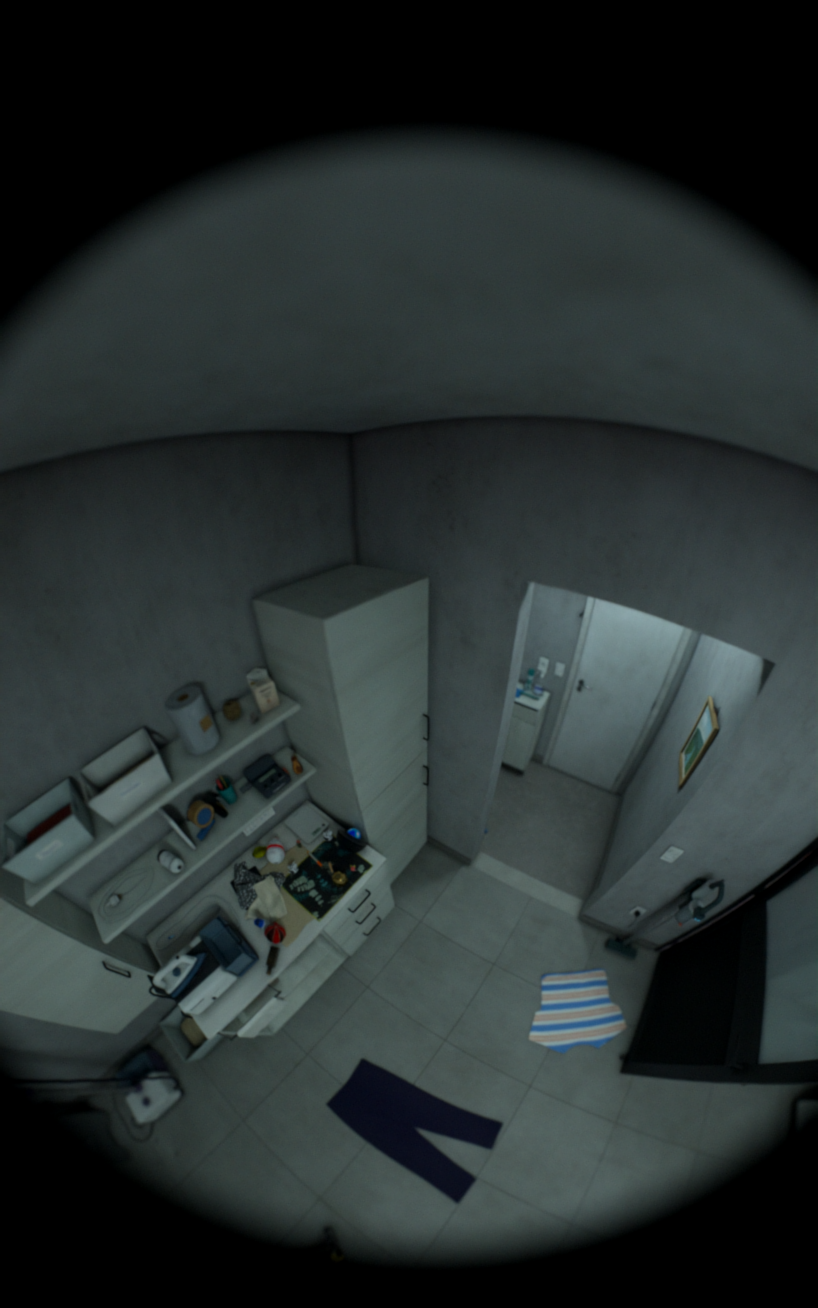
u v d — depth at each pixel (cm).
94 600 65.4
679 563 78.9
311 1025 135.1
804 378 16.1
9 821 49.1
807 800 75.1
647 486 73.4
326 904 131.5
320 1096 99.6
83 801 73.9
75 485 48.5
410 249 14.8
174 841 105.3
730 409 34.4
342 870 147.2
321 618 94.9
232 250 11.2
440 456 105.0
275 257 13.4
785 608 62.6
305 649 107.1
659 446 65.0
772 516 54.6
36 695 56.0
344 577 131.3
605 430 71.3
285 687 130.9
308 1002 147.3
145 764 76.4
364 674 118.3
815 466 38.4
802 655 63.6
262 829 157.6
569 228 10.3
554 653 263.5
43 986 44.1
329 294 21.0
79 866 57.5
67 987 51.7
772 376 19.4
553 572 105.8
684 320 17.5
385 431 110.0
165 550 79.7
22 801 54.5
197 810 103.8
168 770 90.7
